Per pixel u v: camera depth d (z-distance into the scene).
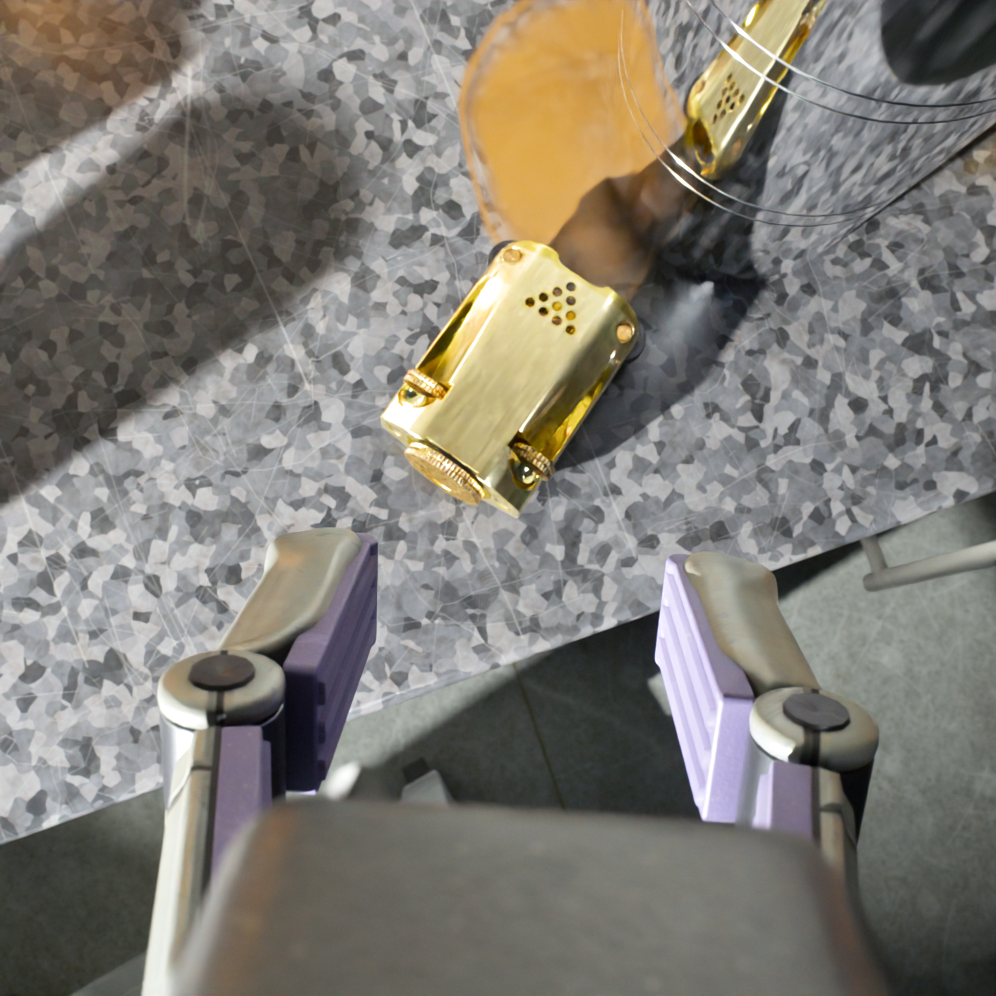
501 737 1.151
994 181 0.300
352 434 0.276
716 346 0.287
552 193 0.290
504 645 0.270
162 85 0.288
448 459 0.255
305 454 0.275
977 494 0.287
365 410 0.277
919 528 1.220
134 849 1.107
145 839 1.110
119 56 0.288
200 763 0.094
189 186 0.284
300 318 0.280
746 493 0.281
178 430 0.273
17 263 0.277
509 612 0.272
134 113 0.286
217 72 0.289
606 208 0.291
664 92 0.220
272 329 0.279
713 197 0.240
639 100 0.235
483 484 0.262
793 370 0.287
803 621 1.194
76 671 0.262
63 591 0.265
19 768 0.258
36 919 1.090
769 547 0.279
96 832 1.107
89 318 0.276
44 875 1.097
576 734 1.157
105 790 0.258
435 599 0.271
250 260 0.282
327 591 0.126
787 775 0.098
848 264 0.293
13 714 0.260
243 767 0.094
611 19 0.299
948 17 0.156
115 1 0.290
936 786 1.176
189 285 0.279
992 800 1.178
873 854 1.159
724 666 0.116
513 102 0.293
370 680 0.267
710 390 0.285
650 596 0.275
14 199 0.280
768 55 0.183
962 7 0.153
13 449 0.270
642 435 0.282
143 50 0.289
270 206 0.284
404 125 0.291
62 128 0.284
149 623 0.265
